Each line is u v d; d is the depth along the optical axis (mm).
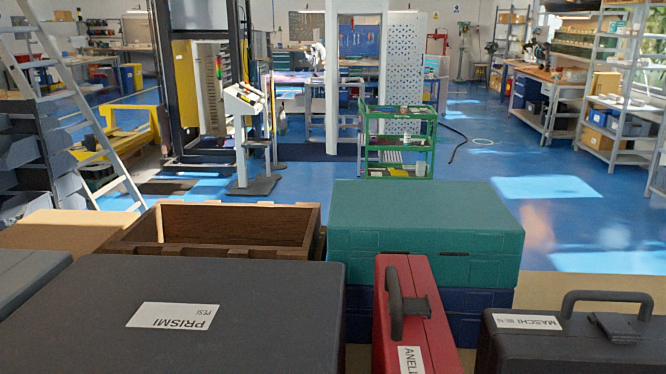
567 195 4755
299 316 678
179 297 724
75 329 650
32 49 11623
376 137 4884
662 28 9168
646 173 5420
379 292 714
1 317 698
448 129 7531
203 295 729
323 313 684
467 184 1152
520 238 907
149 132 6316
